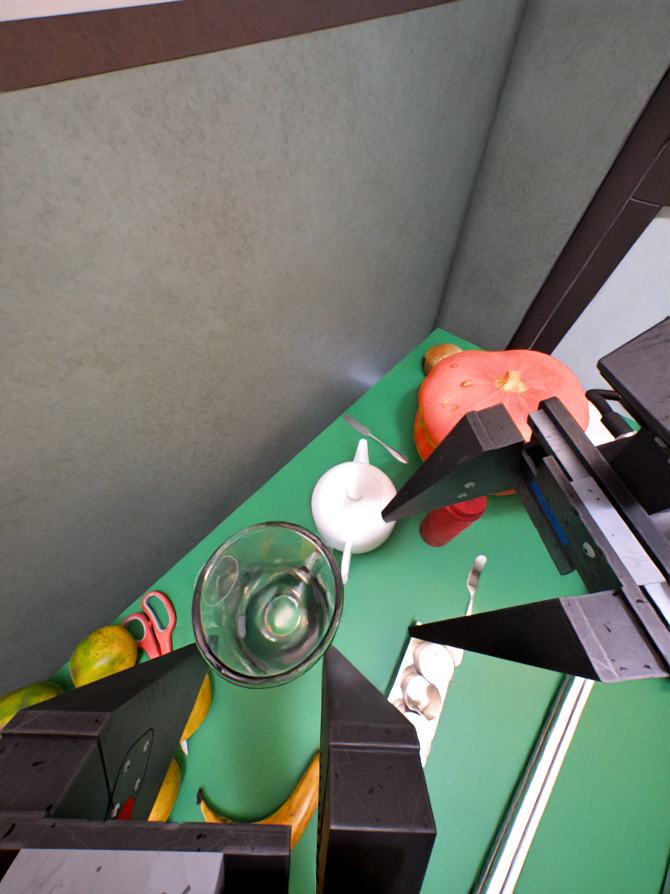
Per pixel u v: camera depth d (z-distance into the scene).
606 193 0.652
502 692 0.405
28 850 0.060
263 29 0.328
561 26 0.548
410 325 1.004
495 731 0.386
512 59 0.612
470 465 0.158
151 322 0.424
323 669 0.149
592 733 0.381
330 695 0.103
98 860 0.060
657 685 0.403
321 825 0.091
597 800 0.352
